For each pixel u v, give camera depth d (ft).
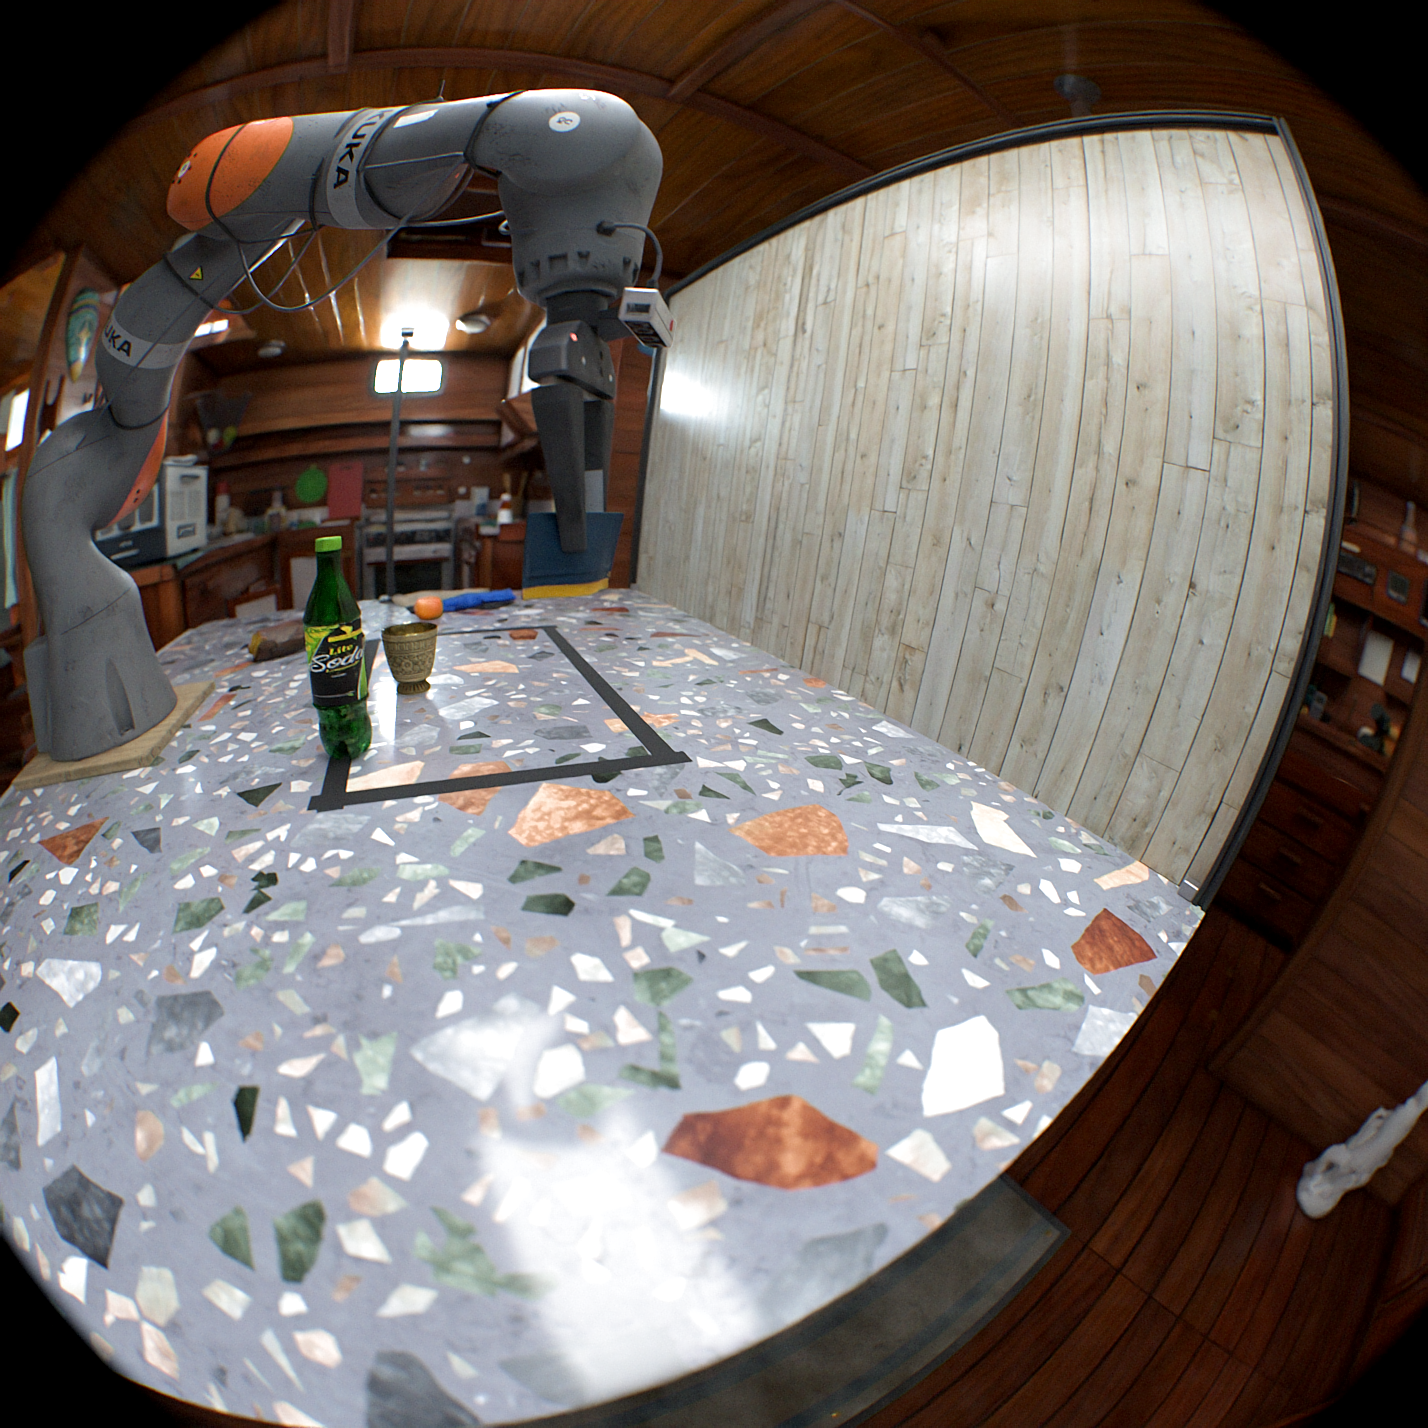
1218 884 1.275
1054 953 1.159
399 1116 0.613
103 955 0.561
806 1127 0.738
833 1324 1.714
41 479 0.535
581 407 1.077
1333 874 3.866
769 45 1.238
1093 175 0.951
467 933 1.019
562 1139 0.660
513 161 0.611
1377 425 2.131
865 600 2.640
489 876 1.198
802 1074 0.837
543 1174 0.598
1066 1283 1.742
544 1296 0.421
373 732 1.771
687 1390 1.301
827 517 2.777
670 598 4.558
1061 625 1.771
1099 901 1.366
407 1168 0.538
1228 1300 1.106
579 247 0.848
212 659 2.304
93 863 0.750
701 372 3.670
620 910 1.173
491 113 0.500
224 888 0.906
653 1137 0.693
